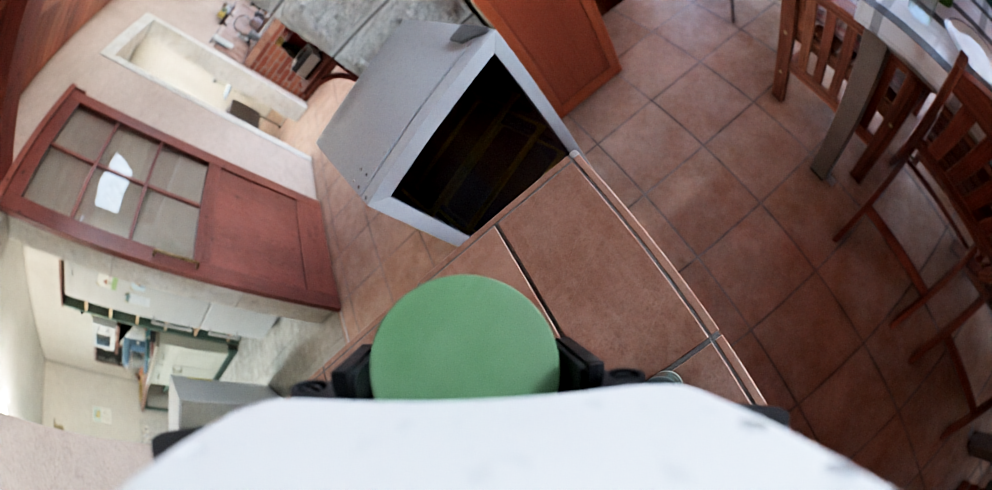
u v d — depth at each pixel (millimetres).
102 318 1684
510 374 110
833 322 798
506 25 1089
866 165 730
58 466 159
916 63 274
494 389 108
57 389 1587
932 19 202
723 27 1246
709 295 1067
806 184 949
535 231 310
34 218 522
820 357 796
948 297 505
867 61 424
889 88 502
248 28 3196
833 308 809
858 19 364
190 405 1472
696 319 224
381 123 797
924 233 619
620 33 1537
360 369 99
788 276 929
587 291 272
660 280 244
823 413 732
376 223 2065
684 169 1222
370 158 776
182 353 2344
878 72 410
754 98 1117
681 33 1357
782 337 891
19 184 449
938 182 387
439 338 113
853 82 513
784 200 988
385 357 110
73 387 1844
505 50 735
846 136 660
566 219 298
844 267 814
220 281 1379
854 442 625
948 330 426
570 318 273
